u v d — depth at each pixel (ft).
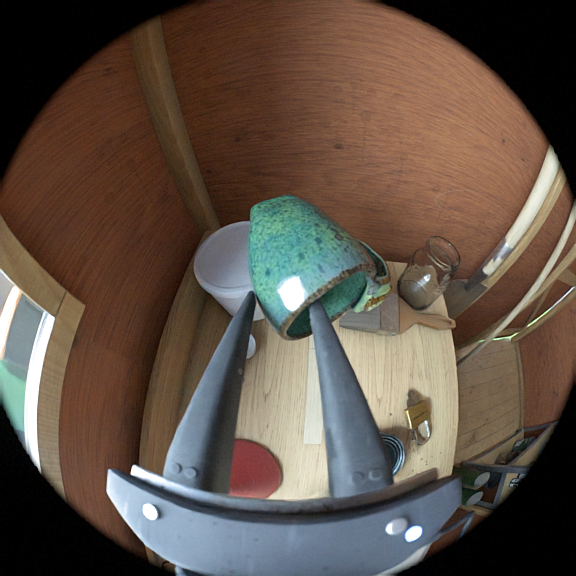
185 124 0.745
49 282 0.270
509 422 1.795
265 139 0.854
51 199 0.262
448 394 0.746
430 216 1.073
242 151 0.922
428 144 0.669
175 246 1.101
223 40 0.320
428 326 0.960
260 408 0.852
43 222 0.254
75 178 0.339
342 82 0.521
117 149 0.487
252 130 0.808
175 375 0.856
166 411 0.738
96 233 0.520
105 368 0.571
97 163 0.416
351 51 0.354
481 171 0.632
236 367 0.298
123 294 0.714
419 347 0.926
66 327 0.334
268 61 0.456
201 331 1.091
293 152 0.911
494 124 0.322
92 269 0.525
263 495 0.551
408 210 1.089
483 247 1.116
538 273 0.994
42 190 0.208
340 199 1.139
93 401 0.457
